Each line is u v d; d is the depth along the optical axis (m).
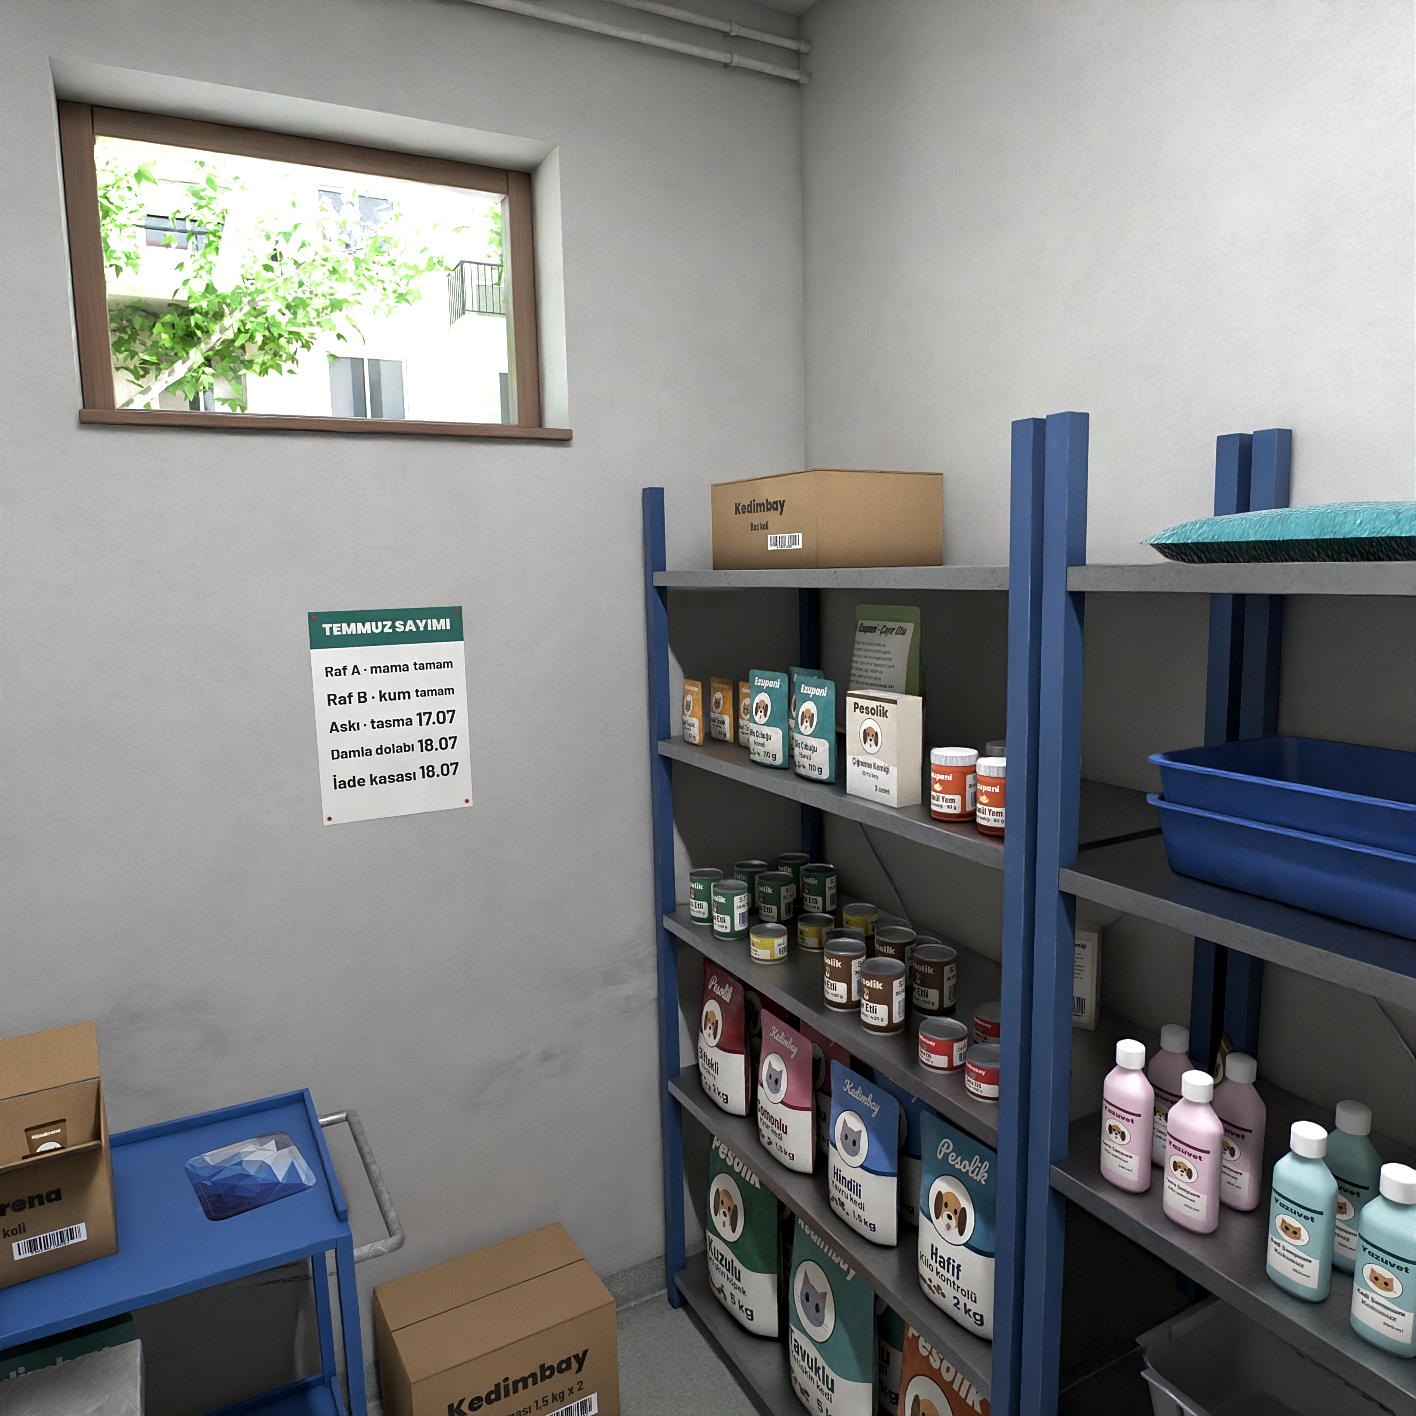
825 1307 1.918
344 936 2.044
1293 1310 1.038
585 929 2.300
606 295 2.160
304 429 1.887
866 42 2.111
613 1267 2.433
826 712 1.747
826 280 2.305
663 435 2.259
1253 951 1.035
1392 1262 0.963
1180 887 1.166
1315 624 1.396
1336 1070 1.420
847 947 1.800
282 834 1.966
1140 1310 1.585
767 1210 2.164
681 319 2.249
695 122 2.214
